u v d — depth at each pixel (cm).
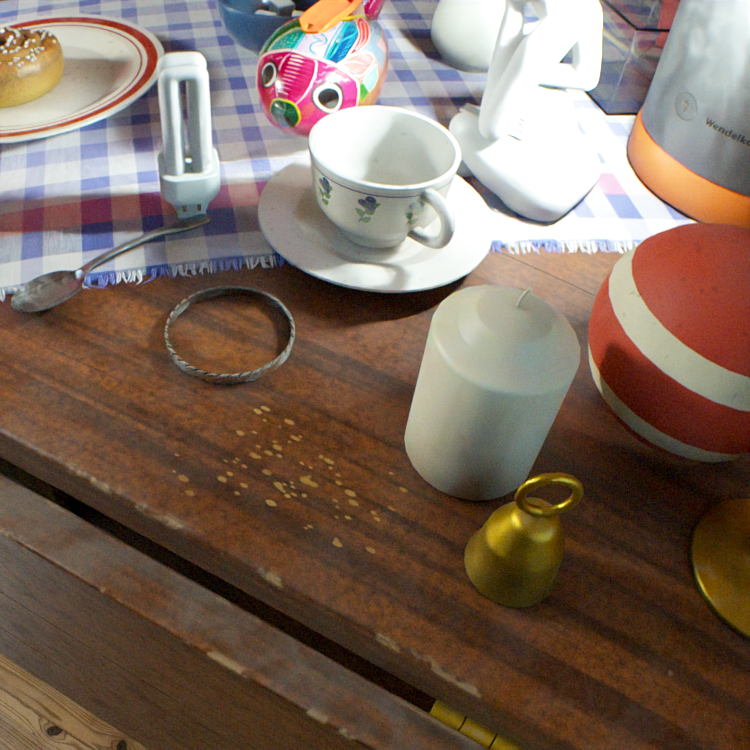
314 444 39.7
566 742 33.3
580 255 45.8
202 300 44.1
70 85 53.6
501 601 35.6
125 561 41.0
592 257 45.8
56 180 49.3
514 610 35.8
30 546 41.5
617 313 33.4
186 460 39.4
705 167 44.1
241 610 39.8
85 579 40.6
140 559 41.0
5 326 43.6
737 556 35.6
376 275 42.6
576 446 39.6
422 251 44.6
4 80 50.3
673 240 31.8
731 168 43.0
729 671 34.3
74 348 42.7
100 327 43.3
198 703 46.9
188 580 40.5
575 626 35.4
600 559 36.8
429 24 58.6
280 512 38.1
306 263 42.9
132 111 52.7
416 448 37.7
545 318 30.9
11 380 41.9
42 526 42.0
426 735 37.0
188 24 58.6
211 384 41.4
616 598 35.9
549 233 46.5
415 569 36.7
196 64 38.4
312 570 36.7
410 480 38.7
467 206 45.3
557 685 34.2
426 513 37.9
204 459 39.4
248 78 54.4
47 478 41.7
